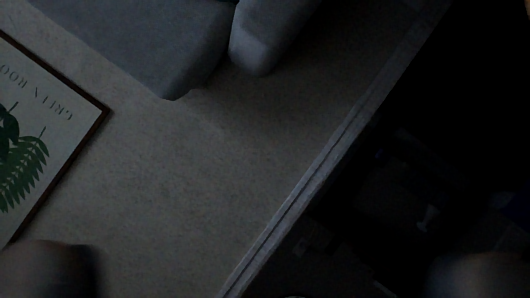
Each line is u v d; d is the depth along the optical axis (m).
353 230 6.227
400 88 5.380
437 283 0.112
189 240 3.308
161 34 3.010
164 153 3.317
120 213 3.309
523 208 4.113
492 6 3.154
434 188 6.296
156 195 3.312
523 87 3.754
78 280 0.108
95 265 0.111
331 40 3.337
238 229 3.311
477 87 4.236
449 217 6.453
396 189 6.523
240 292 3.292
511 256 0.111
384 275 6.302
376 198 6.519
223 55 3.252
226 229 3.310
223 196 3.314
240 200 3.314
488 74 3.928
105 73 3.325
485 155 5.480
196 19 2.996
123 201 3.310
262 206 3.314
